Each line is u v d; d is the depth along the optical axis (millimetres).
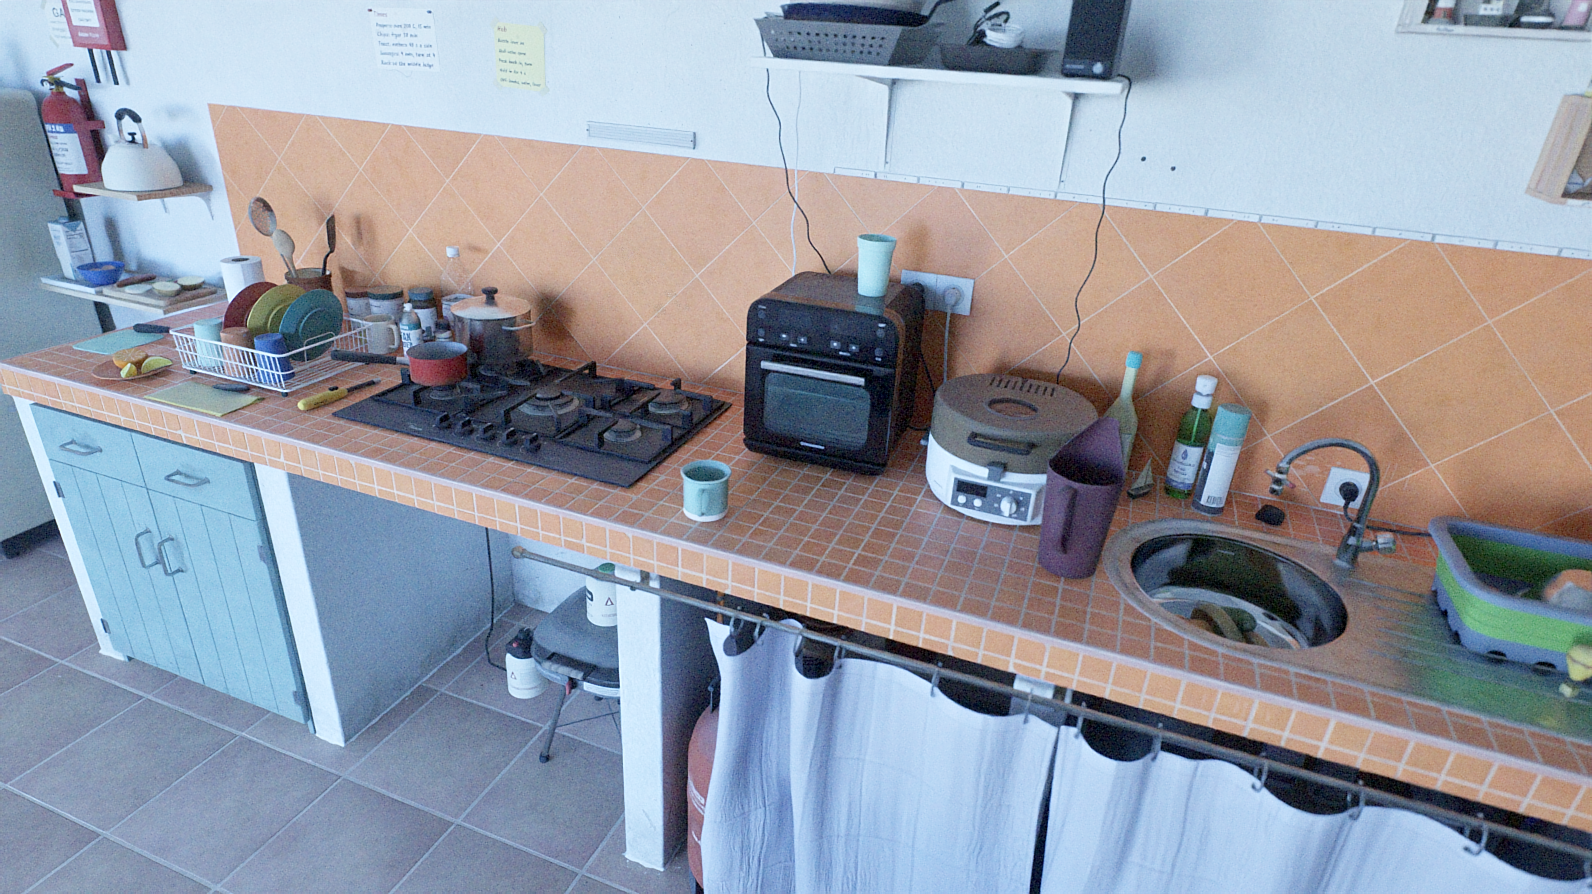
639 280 2336
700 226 2212
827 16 1589
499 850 2119
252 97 2584
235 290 2419
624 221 2285
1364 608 1597
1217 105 1724
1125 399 1914
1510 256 1640
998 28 1593
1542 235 1619
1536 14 1415
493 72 2268
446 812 2210
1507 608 1434
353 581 2299
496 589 2892
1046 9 1767
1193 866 1465
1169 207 1814
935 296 2055
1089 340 1975
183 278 2844
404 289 2642
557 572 2882
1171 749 2309
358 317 2603
